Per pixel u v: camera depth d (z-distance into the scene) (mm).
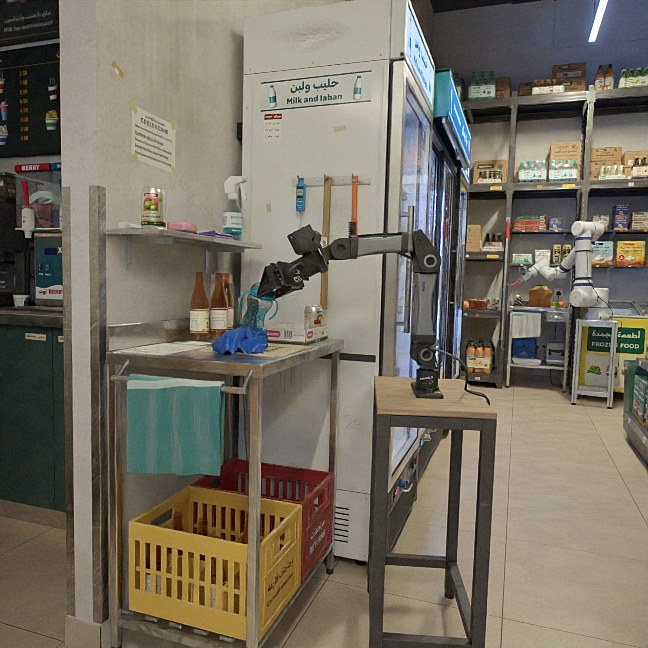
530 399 5198
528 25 5891
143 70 1597
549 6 5812
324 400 2042
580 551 2239
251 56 2042
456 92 2743
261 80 2036
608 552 2236
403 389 1647
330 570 2012
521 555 2193
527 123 5961
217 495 1784
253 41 2035
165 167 1716
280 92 2014
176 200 1782
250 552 1390
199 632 1489
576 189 5343
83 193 1466
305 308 1922
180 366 1415
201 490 1798
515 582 1993
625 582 2012
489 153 6111
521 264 5800
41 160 2894
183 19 1767
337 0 3139
